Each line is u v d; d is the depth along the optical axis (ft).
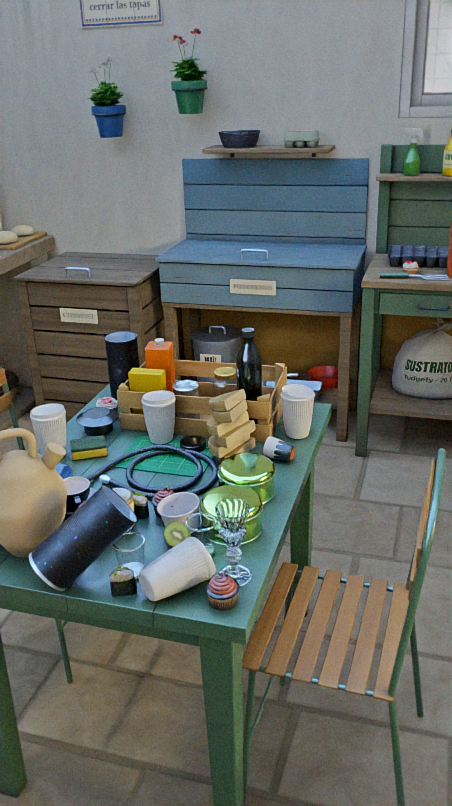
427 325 11.926
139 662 7.518
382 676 5.273
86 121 12.158
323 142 11.220
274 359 12.955
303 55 10.799
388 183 11.011
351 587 6.173
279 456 6.191
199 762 6.421
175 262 11.267
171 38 11.226
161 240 12.646
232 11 10.823
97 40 11.564
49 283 11.470
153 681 7.284
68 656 7.636
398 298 10.074
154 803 6.072
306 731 6.671
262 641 5.633
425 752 6.425
